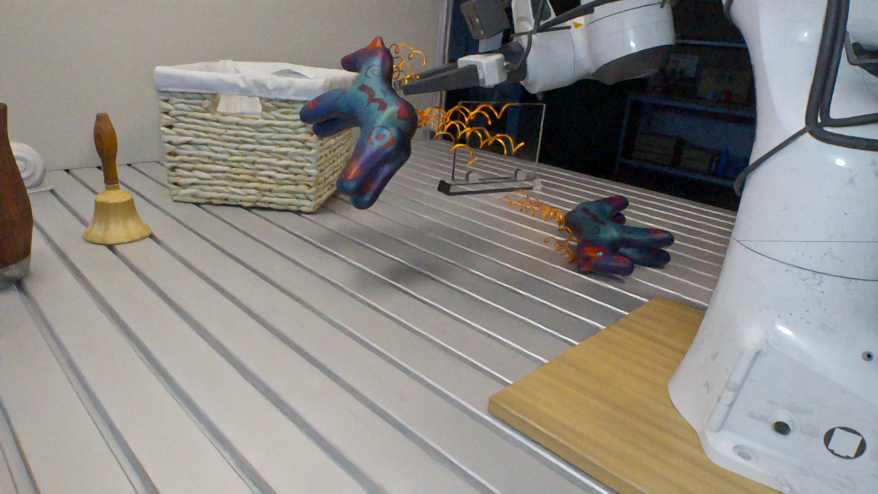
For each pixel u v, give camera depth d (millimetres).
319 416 416
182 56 1099
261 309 567
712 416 394
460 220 911
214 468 357
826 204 337
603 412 425
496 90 7571
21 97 929
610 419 417
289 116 814
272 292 605
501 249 796
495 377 492
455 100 5527
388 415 429
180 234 747
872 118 312
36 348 465
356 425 410
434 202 1000
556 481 372
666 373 486
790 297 361
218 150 840
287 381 454
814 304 353
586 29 638
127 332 516
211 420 401
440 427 416
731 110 5108
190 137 838
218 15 1124
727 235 959
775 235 362
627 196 1179
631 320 580
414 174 1196
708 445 386
